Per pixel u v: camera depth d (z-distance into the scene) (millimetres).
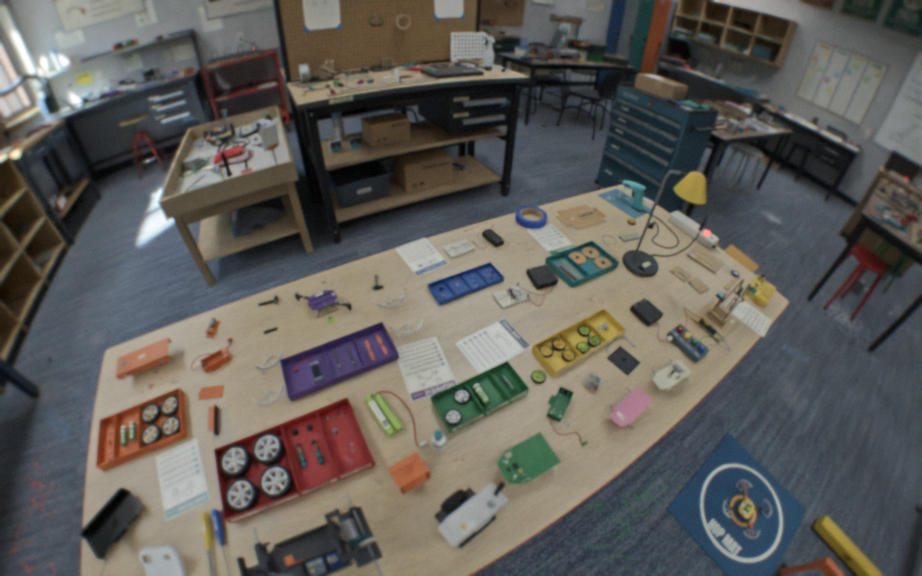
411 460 584
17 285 1514
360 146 2041
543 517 556
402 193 2353
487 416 702
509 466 597
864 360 1598
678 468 1217
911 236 1358
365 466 593
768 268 2229
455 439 662
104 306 1617
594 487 596
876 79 2646
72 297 1637
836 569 676
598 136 3880
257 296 903
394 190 2380
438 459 630
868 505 986
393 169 2682
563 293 976
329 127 3731
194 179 1721
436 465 621
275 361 758
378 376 755
